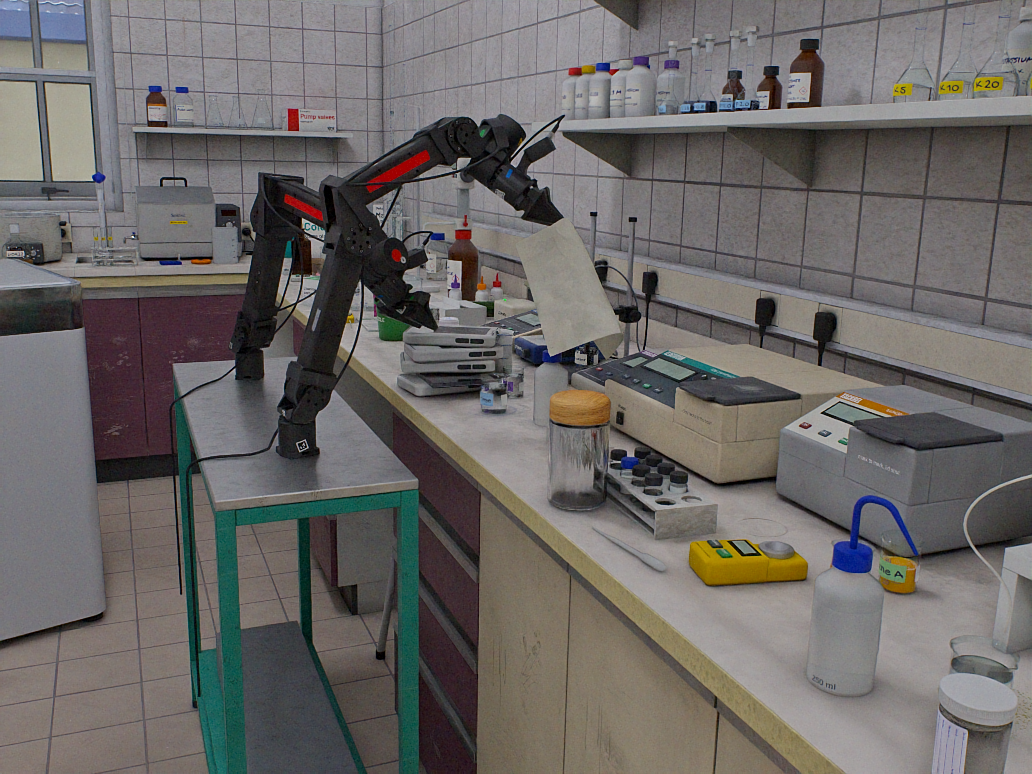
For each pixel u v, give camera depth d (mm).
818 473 1297
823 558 1185
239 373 2122
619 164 2514
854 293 1798
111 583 3134
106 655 2690
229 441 1674
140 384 3992
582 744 1306
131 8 4235
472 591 1691
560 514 1311
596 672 1251
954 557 1197
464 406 1859
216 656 2401
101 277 3832
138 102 4325
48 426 2673
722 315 2115
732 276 2094
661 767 1109
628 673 1169
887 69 1686
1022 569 938
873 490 1205
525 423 1751
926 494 1157
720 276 2113
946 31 1564
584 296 1661
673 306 2387
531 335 2359
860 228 1772
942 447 1155
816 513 1336
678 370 1652
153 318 3956
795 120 1538
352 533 2895
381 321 2473
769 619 1024
